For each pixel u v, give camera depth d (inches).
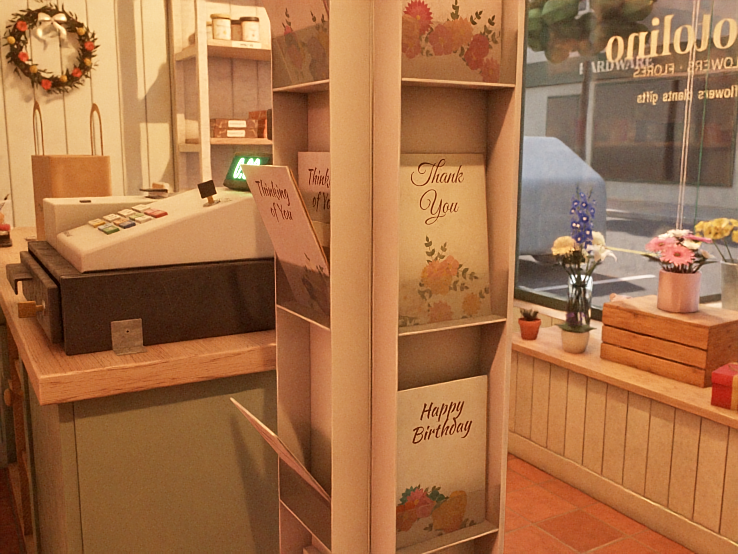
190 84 112.97
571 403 101.92
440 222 28.32
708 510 84.37
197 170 115.54
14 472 97.00
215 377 38.67
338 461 28.32
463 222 28.87
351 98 26.23
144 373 36.73
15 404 78.70
